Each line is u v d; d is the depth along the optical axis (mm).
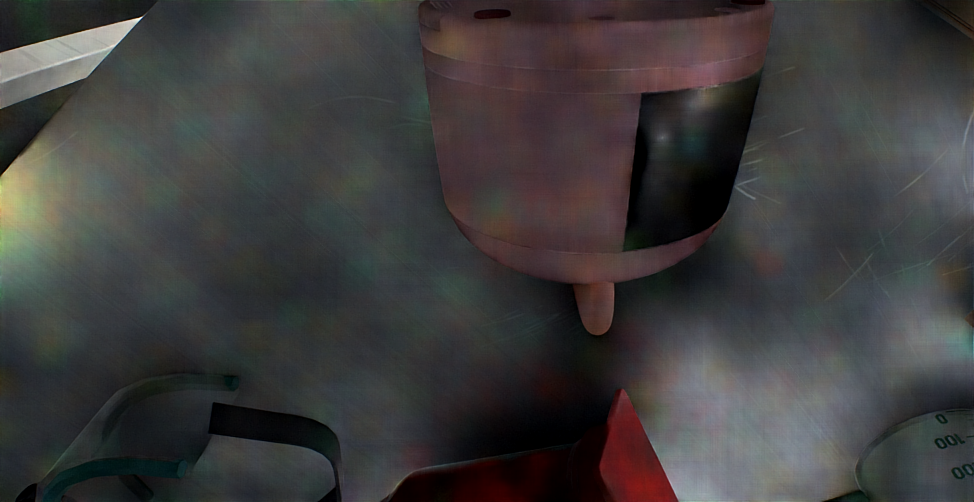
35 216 252
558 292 259
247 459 335
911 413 288
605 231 147
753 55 134
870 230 234
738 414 293
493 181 148
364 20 201
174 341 288
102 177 240
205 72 214
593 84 125
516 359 281
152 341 289
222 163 234
